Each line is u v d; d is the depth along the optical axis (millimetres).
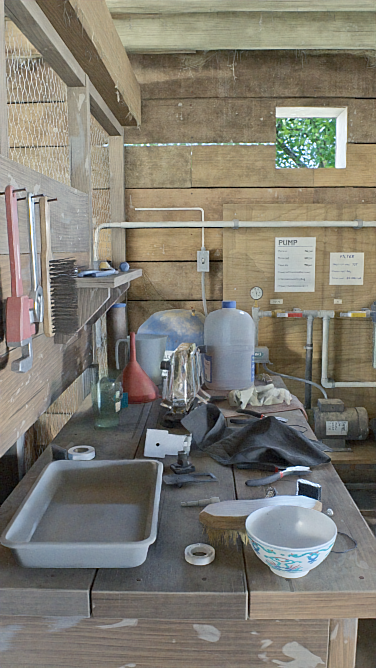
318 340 2848
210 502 923
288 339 2851
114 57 1926
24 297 984
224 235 2779
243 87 2699
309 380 2799
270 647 737
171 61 2689
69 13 1381
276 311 2750
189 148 2750
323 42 2179
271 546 686
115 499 945
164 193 2787
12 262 970
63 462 1008
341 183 2759
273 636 734
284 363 2871
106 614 698
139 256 2838
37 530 839
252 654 739
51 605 699
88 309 1358
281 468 1058
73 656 747
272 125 2721
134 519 875
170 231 2815
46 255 1175
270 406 1508
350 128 2715
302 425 1347
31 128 2754
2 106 1078
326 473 1058
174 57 2685
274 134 2727
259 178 2765
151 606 695
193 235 2815
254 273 2804
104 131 2747
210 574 730
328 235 2765
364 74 2675
